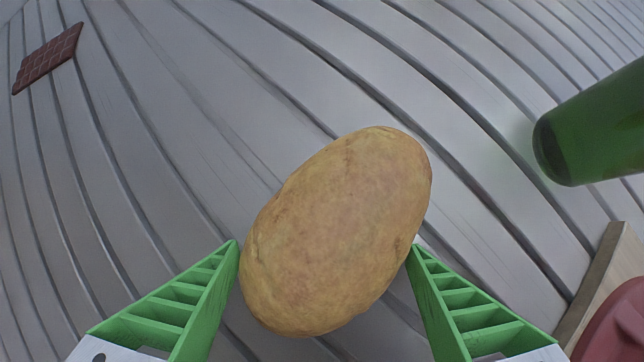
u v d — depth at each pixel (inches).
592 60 6.80
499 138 6.21
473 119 6.63
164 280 5.48
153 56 7.28
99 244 5.73
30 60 7.98
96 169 6.33
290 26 7.20
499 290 5.11
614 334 3.52
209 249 5.66
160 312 2.63
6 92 7.92
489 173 5.85
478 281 5.52
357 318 5.18
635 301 3.65
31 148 6.77
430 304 3.02
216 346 5.05
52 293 5.33
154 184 6.11
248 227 5.77
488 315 2.61
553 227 5.38
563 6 7.61
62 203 6.10
